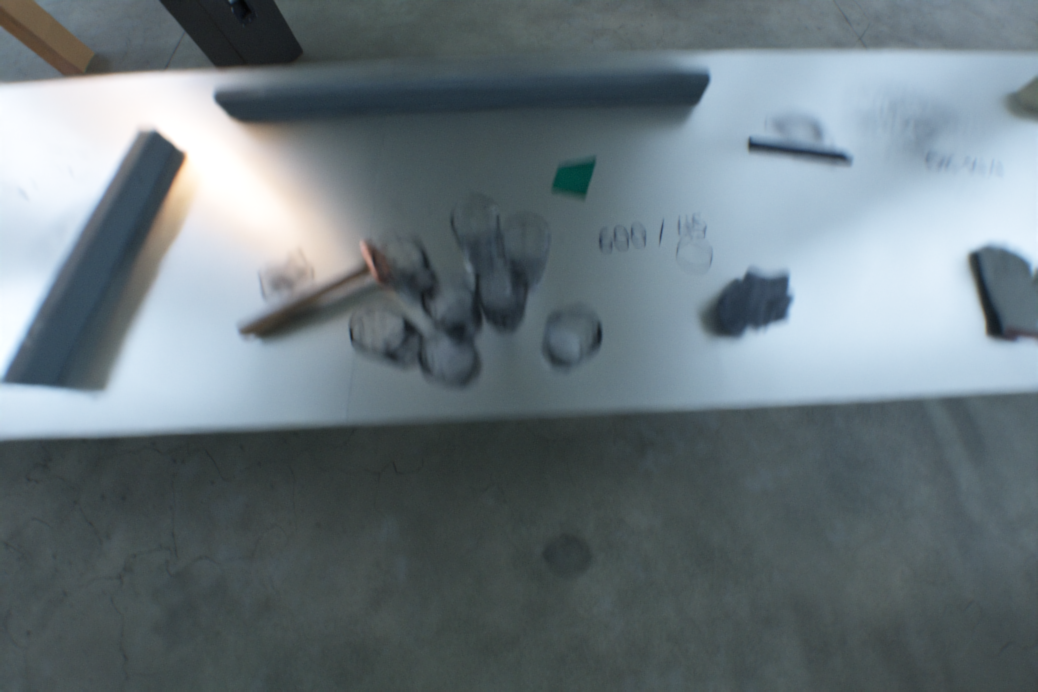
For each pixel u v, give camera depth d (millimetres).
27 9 1598
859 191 504
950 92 584
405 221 485
